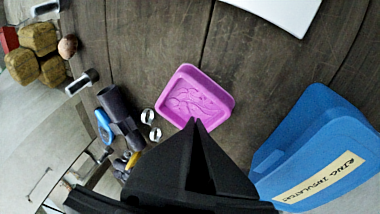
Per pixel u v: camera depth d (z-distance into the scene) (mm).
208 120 200
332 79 109
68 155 1725
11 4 1240
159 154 61
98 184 2728
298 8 77
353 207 100
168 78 191
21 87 1466
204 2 116
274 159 122
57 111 1369
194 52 155
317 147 84
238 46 133
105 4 147
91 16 163
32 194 1109
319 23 84
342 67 94
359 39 67
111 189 3398
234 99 175
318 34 90
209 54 151
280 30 106
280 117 164
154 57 178
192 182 79
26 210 975
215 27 129
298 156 96
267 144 176
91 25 174
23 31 947
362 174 77
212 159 69
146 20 147
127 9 144
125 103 242
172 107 210
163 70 186
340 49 86
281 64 126
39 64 1225
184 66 165
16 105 1221
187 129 93
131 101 252
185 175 54
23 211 922
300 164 104
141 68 197
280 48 117
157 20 144
